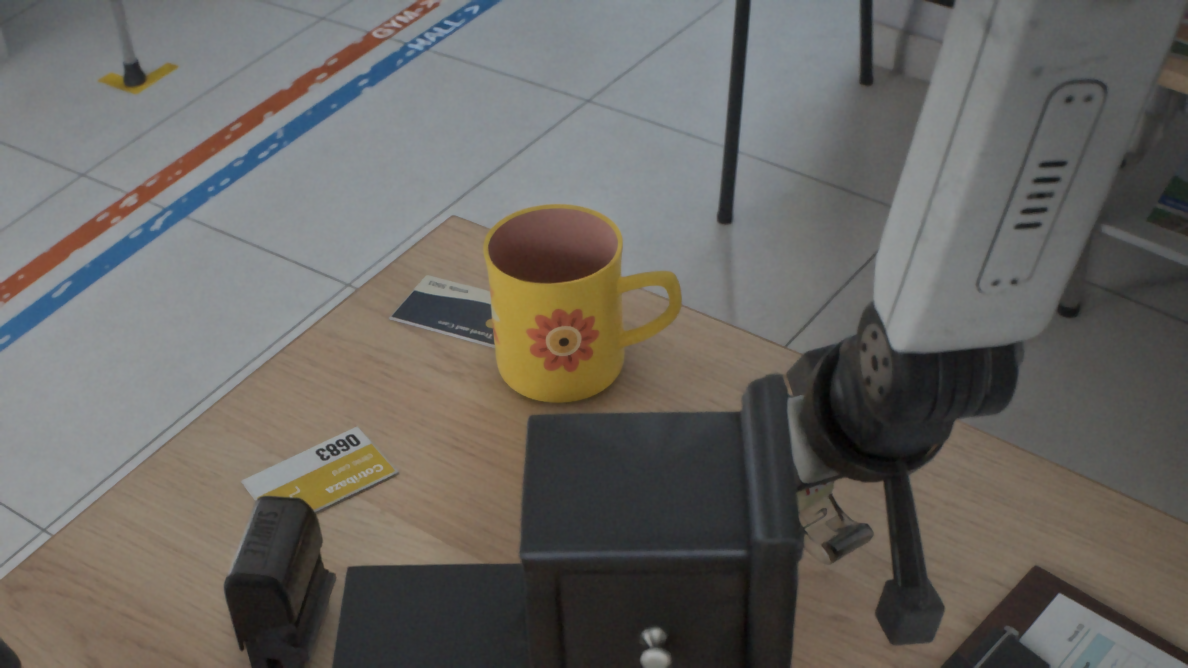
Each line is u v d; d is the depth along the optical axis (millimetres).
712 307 2295
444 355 1123
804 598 945
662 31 2831
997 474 995
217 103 2813
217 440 1089
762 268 2344
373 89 2786
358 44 2900
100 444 2235
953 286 613
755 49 2762
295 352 1142
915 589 760
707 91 2681
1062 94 529
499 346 1069
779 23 2818
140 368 2336
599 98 2695
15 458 2236
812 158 2521
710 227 2421
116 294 2463
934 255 600
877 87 2649
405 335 1141
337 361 1130
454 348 1126
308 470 1057
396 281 1184
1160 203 2113
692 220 2437
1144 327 2184
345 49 2893
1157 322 2189
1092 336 2181
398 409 1090
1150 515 959
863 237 2373
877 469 750
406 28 2924
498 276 1017
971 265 604
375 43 2896
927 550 960
